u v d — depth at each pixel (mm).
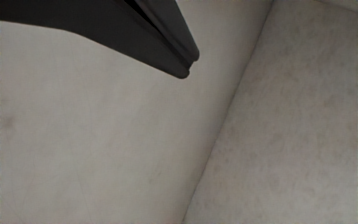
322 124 238
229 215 282
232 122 277
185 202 291
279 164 256
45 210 169
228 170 281
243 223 275
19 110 134
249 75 267
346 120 229
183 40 60
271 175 260
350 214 230
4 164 140
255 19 243
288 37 249
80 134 164
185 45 61
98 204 200
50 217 174
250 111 268
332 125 234
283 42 251
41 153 152
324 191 239
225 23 216
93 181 187
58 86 143
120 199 215
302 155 246
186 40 60
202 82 227
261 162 264
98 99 163
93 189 190
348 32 226
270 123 259
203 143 267
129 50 51
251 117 268
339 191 233
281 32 252
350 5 204
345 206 231
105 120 173
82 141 167
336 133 233
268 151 261
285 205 255
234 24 225
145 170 222
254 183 268
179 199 280
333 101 233
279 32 253
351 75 226
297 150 248
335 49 231
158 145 220
